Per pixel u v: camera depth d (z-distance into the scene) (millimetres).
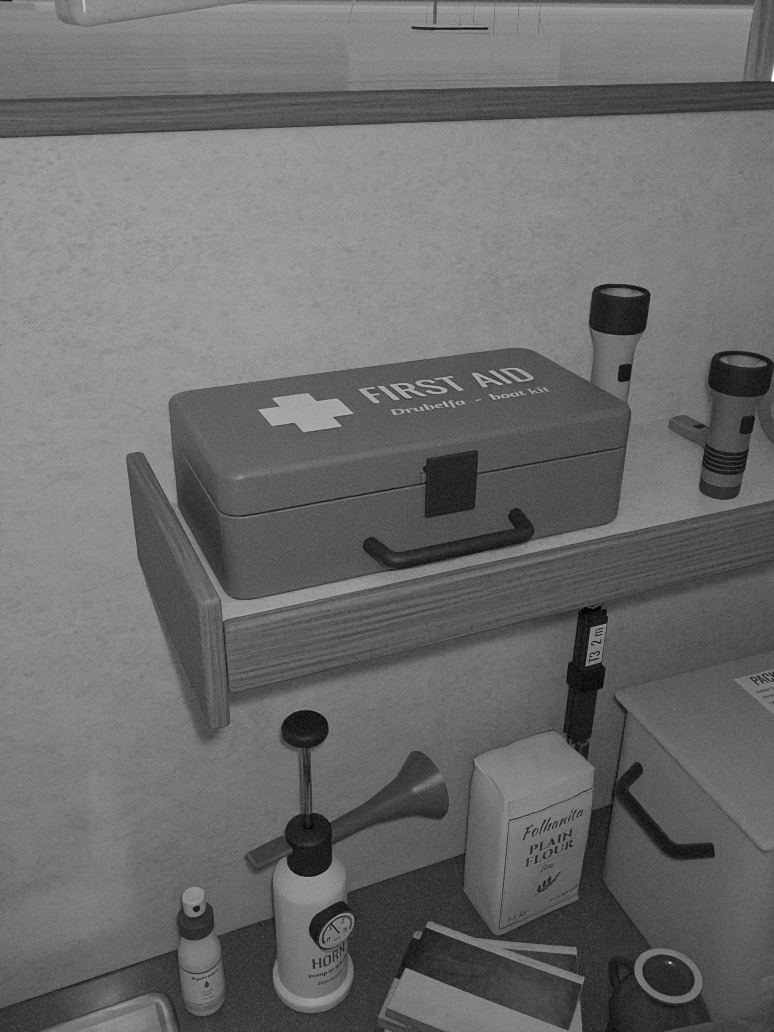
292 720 876
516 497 747
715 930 945
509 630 1050
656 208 896
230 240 754
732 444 819
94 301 733
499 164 816
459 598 678
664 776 984
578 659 1060
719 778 922
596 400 770
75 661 857
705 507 831
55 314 726
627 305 817
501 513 748
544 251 869
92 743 900
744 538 769
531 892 1063
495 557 753
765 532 776
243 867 1043
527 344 903
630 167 867
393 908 1109
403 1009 922
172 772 951
